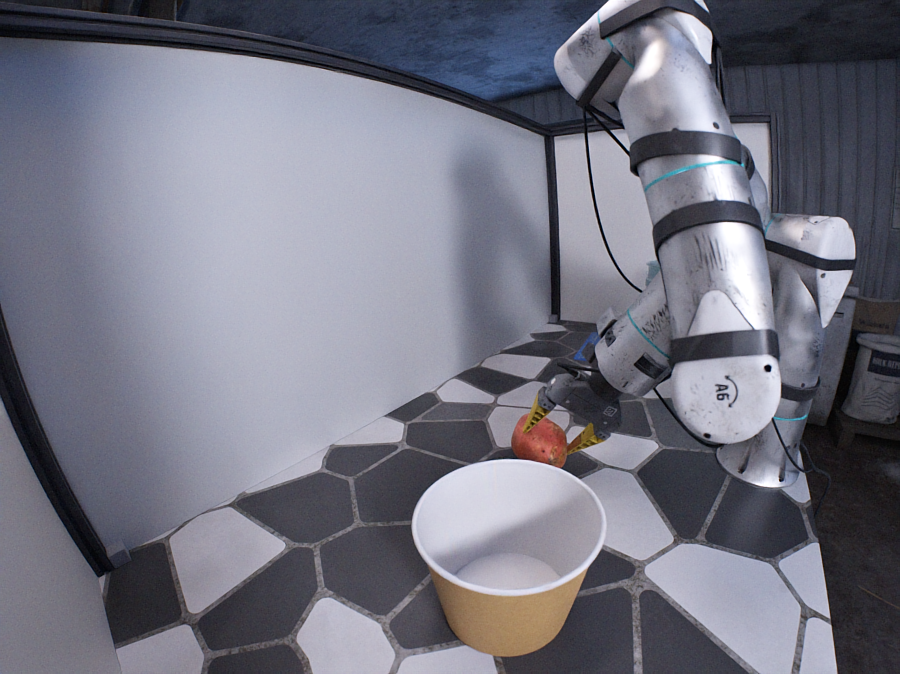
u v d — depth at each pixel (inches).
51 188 12.57
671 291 12.26
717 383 10.53
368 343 31.51
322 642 13.26
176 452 19.88
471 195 39.81
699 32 9.60
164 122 16.38
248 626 13.71
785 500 16.94
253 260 22.67
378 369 32.78
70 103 12.18
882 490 41.60
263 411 24.63
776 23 45.81
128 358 17.23
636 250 49.99
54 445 14.05
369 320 31.26
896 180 51.90
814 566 12.28
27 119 10.82
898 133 48.53
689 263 11.11
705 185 10.16
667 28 9.98
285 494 23.59
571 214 54.57
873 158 54.30
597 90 14.40
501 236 45.62
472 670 11.90
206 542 18.82
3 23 8.25
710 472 21.14
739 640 10.46
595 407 20.31
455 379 40.84
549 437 22.55
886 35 37.89
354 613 14.84
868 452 50.76
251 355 23.50
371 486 24.27
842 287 14.35
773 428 17.96
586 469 23.88
